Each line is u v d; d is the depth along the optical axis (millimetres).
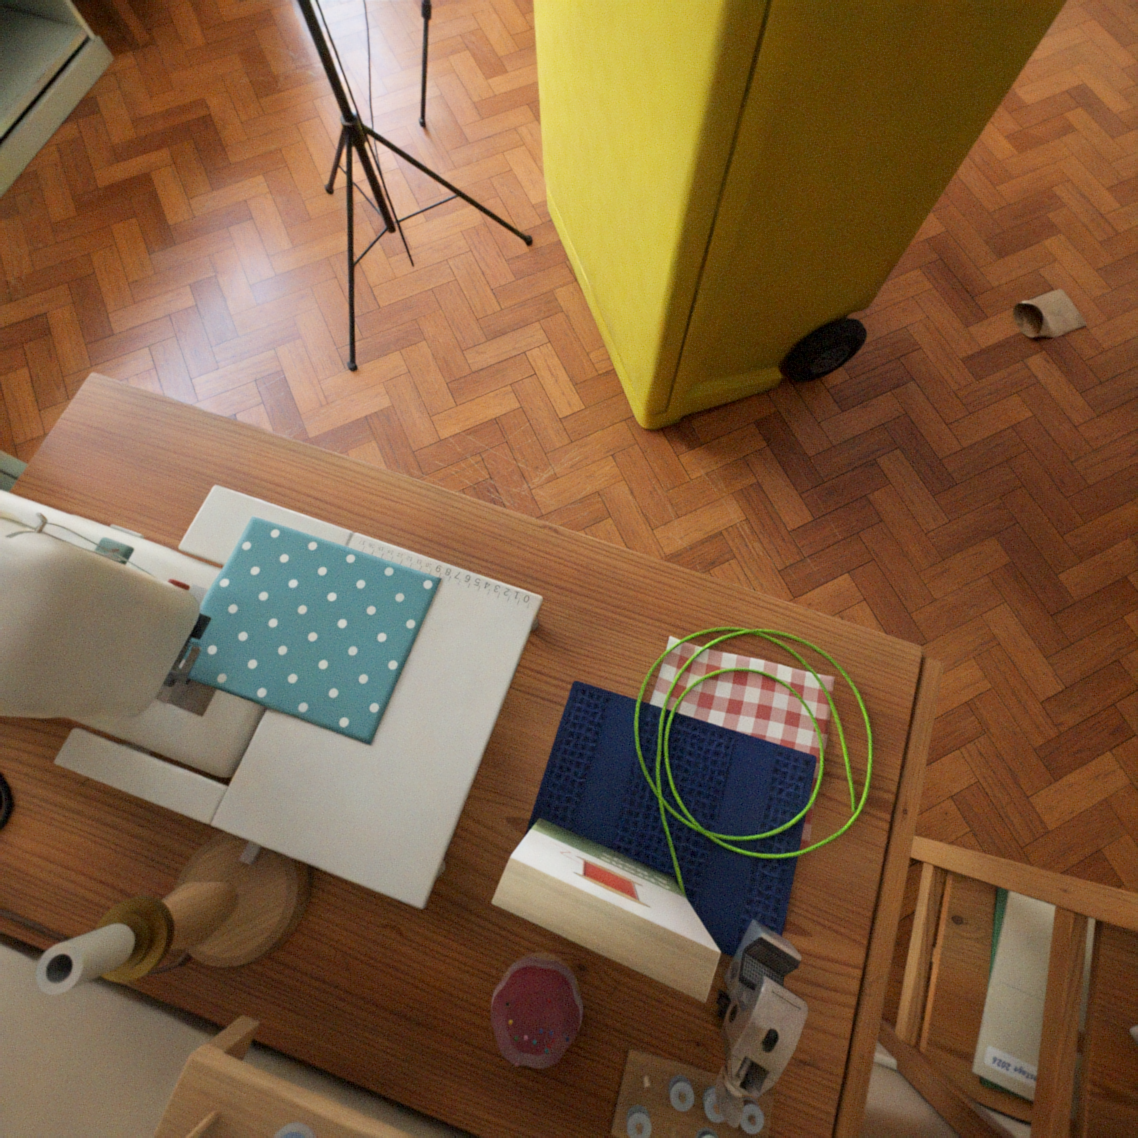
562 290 1665
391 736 518
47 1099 410
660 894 447
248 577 555
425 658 538
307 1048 520
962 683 1363
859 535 1464
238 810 500
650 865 561
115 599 377
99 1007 514
